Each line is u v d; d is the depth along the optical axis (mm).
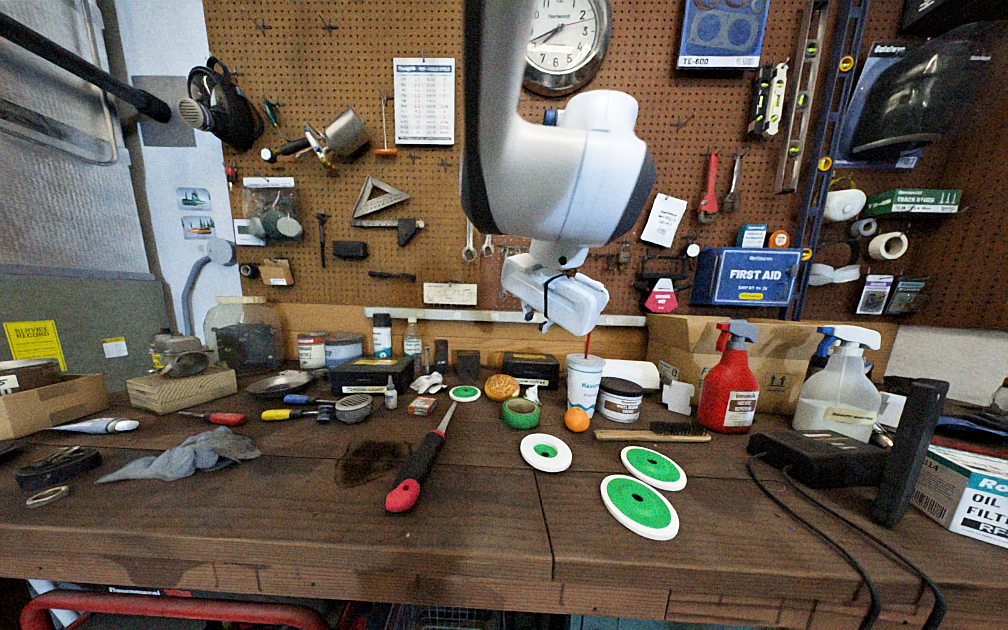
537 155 178
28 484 330
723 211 854
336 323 967
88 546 285
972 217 761
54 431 468
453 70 793
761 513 334
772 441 432
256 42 813
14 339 659
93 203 791
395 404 599
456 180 865
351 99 832
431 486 363
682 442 497
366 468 396
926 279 838
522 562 269
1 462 379
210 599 421
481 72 126
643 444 486
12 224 660
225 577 314
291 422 526
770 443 434
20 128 666
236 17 803
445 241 900
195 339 603
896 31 753
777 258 785
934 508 332
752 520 323
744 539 296
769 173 829
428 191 874
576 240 217
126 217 862
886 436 485
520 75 139
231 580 314
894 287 877
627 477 383
